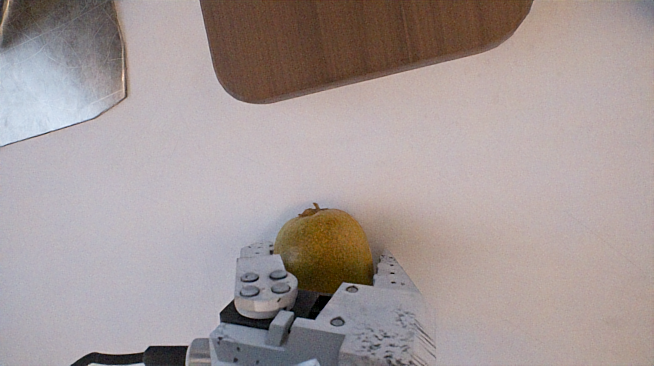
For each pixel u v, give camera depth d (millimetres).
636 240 160
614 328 167
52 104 249
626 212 160
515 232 174
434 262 188
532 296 176
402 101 182
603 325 169
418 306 118
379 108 186
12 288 295
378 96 185
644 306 163
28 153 267
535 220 171
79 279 270
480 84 170
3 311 303
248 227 219
